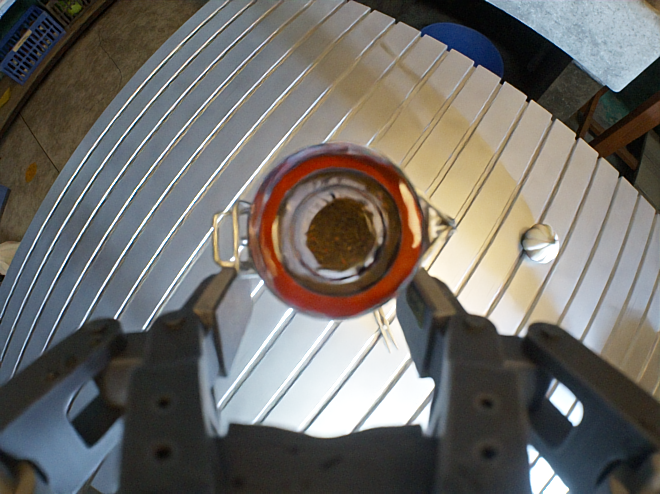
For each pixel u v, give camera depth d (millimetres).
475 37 1124
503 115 441
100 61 1426
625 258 388
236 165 459
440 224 91
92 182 485
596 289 386
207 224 447
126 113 498
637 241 389
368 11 497
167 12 1439
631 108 971
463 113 446
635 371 356
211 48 505
